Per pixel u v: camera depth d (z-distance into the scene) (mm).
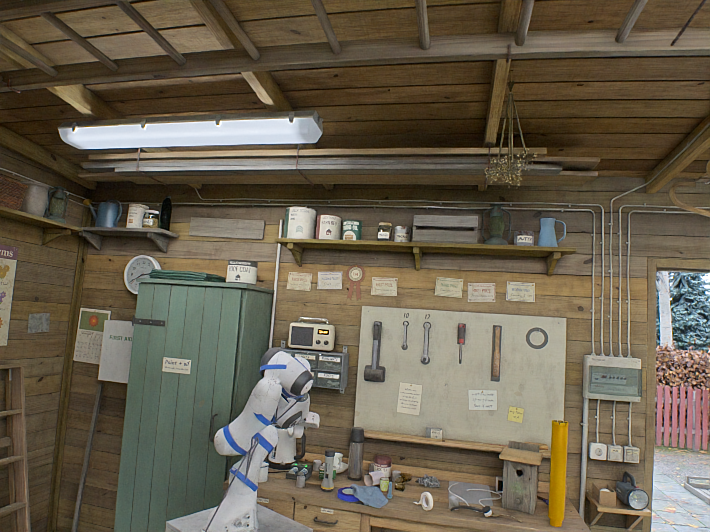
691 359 7755
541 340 2452
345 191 2812
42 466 2880
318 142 2408
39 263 2821
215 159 2369
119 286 3061
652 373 2339
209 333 2447
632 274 2419
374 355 2574
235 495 1714
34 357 2808
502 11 1298
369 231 2749
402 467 2525
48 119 2379
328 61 1410
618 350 2387
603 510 2123
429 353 2565
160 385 2470
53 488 2958
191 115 2000
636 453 2264
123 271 3070
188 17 1532
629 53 1240
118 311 3039
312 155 2230
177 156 2379
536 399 2420
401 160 2137
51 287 2917
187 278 2579
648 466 2287
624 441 2327
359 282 2719
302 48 1433
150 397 2474
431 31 1512
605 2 1309
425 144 2327
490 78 1737
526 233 2401
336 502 2084
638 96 1749
